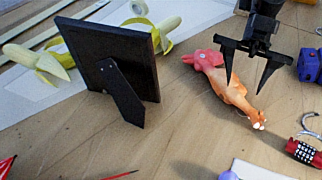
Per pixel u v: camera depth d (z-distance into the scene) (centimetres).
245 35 59.0
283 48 85.5
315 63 71.1
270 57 59.6
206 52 75.2
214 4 99.0
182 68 73.0
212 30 87.3
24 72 64.8
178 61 74.8
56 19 47.4
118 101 57.0
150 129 58.3
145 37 47.4
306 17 101.2
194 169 53.3
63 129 55.6
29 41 71.7
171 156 54.6
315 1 107.7
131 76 56.6
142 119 56.9
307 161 56.0
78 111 59.1
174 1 96.8
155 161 53.4
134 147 54.9
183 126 60.0
